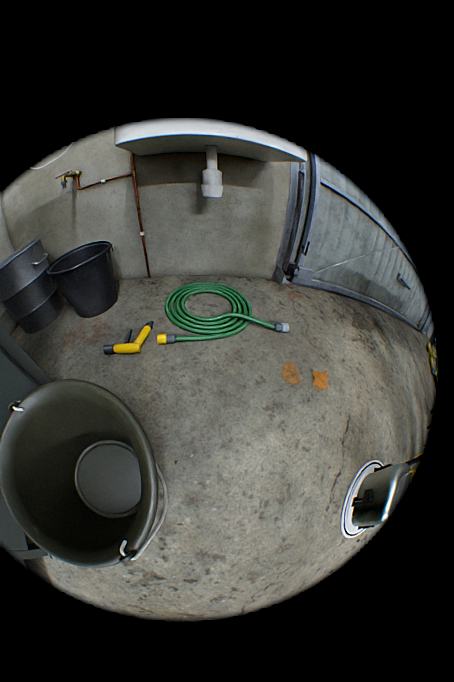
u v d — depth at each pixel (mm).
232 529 315
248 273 836
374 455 336
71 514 268
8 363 292
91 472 396
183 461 419
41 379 433
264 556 252
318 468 370
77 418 344
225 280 835
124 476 394
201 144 211
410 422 331
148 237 691
